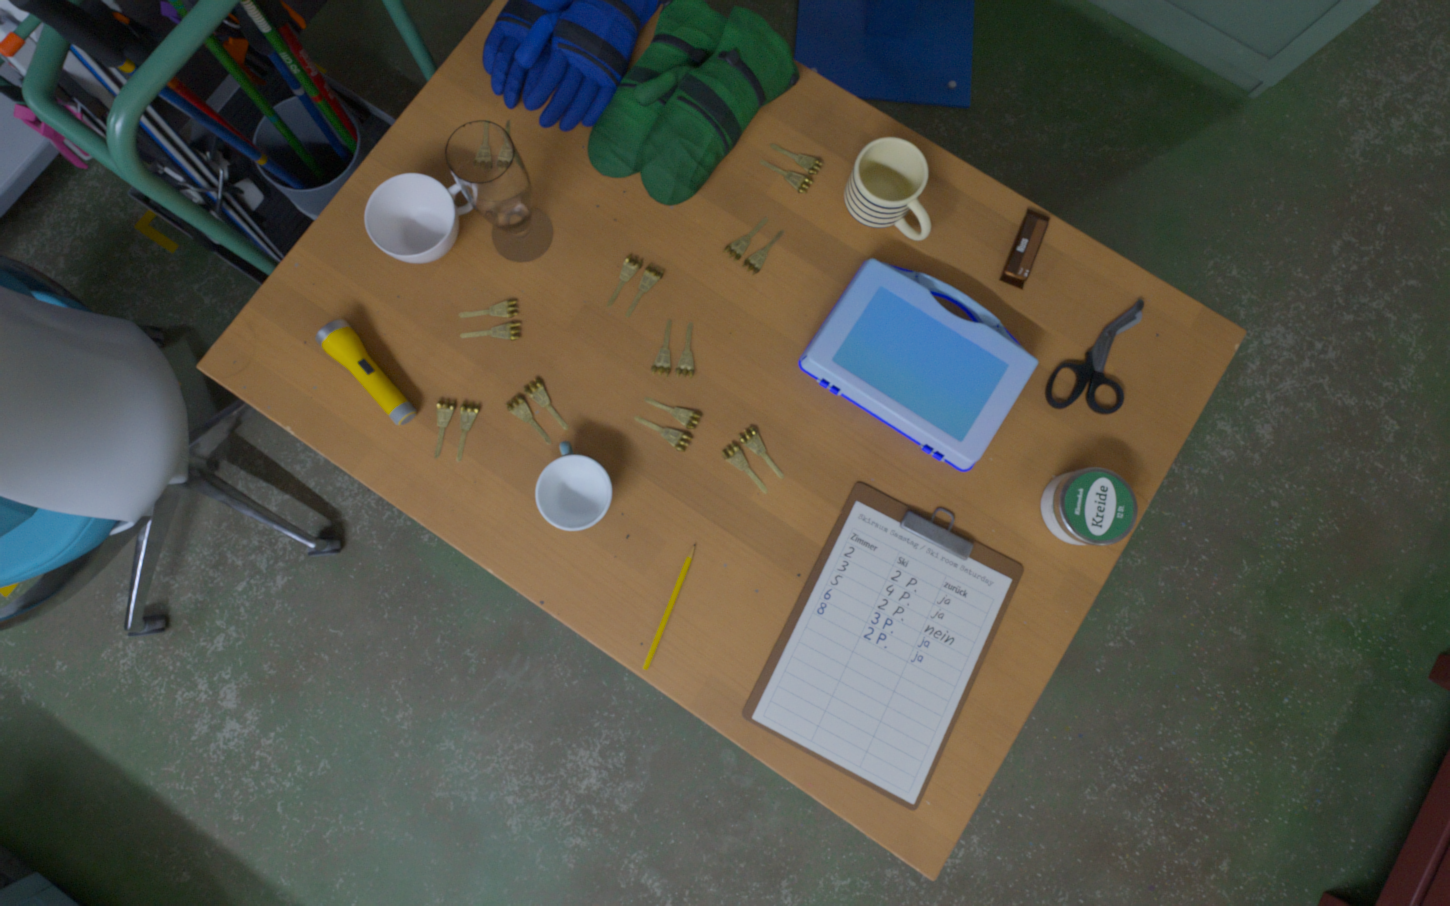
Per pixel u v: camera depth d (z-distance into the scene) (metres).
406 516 1.642
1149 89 1.832
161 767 1.551
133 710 1.570
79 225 1.749
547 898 1.516
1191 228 1.772
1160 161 1.800
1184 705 1.589
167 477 1.143
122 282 1.727
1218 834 1.547
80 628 1.597
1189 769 1.568
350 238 0.947
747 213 0.958
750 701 0.854
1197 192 1.787
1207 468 1.675
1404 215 1.782
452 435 0.906
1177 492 1.666
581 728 1.571
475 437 0.906
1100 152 1.803
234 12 1.227
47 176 1.769
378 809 1.541
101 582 1.613
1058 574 0.884
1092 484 0.852
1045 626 0.874
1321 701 1.593
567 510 0.885
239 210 1.235
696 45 0.940
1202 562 1.640
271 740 1.562
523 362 0.922
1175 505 1.661
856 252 0.950
